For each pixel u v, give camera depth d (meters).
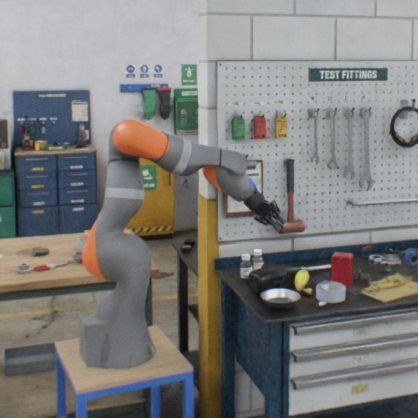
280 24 3.004
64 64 6.687
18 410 3.092
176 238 6.939
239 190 2.582
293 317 2.437
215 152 2.541
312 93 3.064
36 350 3.659
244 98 2.964
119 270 2.343
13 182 6.095
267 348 2.463
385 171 3.228
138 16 6.867
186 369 2.356
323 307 2.534
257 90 2.979
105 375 2.299
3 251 3.404
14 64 6.539
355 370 2.558
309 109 3.066
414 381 2.659
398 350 2.620
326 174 3.130
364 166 3.189
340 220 3.179
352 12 3.110
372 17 3.150
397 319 2.564
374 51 3.166
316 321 2.492
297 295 2.560
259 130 2.958
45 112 6.649
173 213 6.871
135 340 2.384
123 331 2.368
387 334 2.596
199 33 3.013
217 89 2.926
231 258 3.003
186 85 7.100
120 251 2.344
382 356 2.599
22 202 6.239
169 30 6.983
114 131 2.427
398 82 3.199
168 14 6.962
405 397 2.658
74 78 6.731
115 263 2.340
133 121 2.414
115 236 2.387
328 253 3.155
